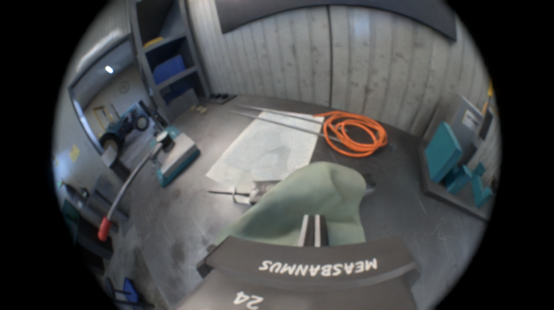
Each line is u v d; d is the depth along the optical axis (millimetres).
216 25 412
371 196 183
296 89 473
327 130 328
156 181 282
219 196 234
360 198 165
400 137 264
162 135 303
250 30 374
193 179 273
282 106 460
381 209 161
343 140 275
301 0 205
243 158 300
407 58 165
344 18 200
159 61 688
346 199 164
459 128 88
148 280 373
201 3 315
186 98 724
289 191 166
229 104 567
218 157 316
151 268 100
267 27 338
